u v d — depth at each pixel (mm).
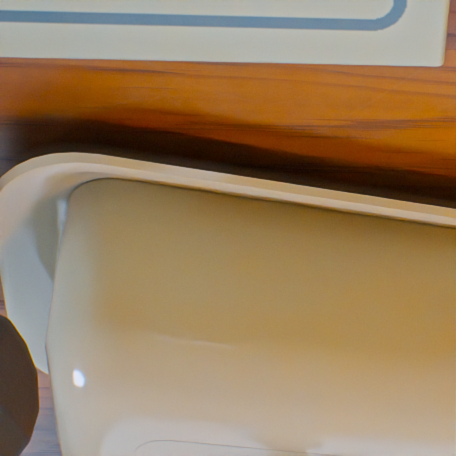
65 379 249
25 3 225
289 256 270
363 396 260
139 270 256
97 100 256
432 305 275
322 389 258
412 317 271
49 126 263
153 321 250
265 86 255
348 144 273
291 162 278
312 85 255
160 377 248
